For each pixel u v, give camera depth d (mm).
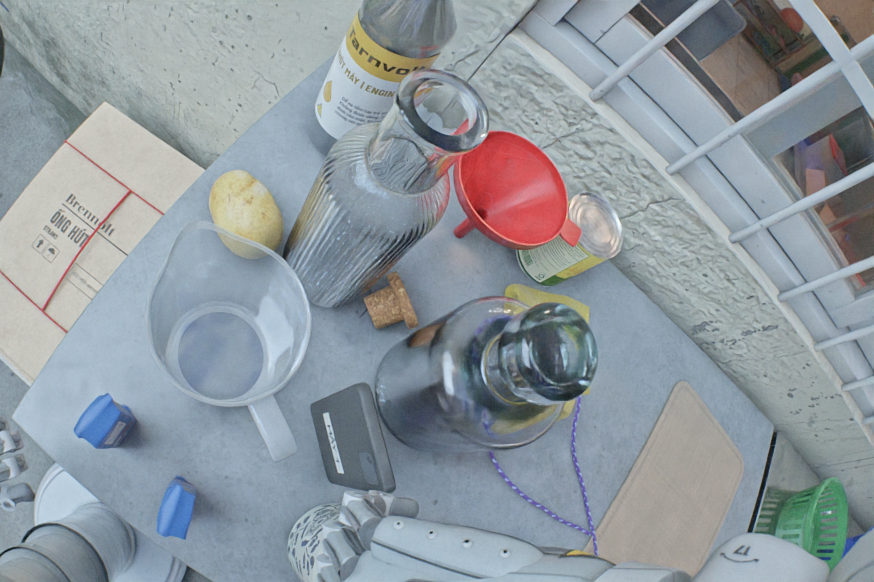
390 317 486
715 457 668
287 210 507
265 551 399
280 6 608
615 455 592
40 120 1125
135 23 766
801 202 478
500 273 595
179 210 456
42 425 340
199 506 387
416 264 552
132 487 365
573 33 513
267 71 727
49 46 992
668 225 602
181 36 744
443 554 108
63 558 454
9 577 311
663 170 553
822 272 569
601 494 567
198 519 383
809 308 595
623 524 564
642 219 617
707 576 75
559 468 553
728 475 672
